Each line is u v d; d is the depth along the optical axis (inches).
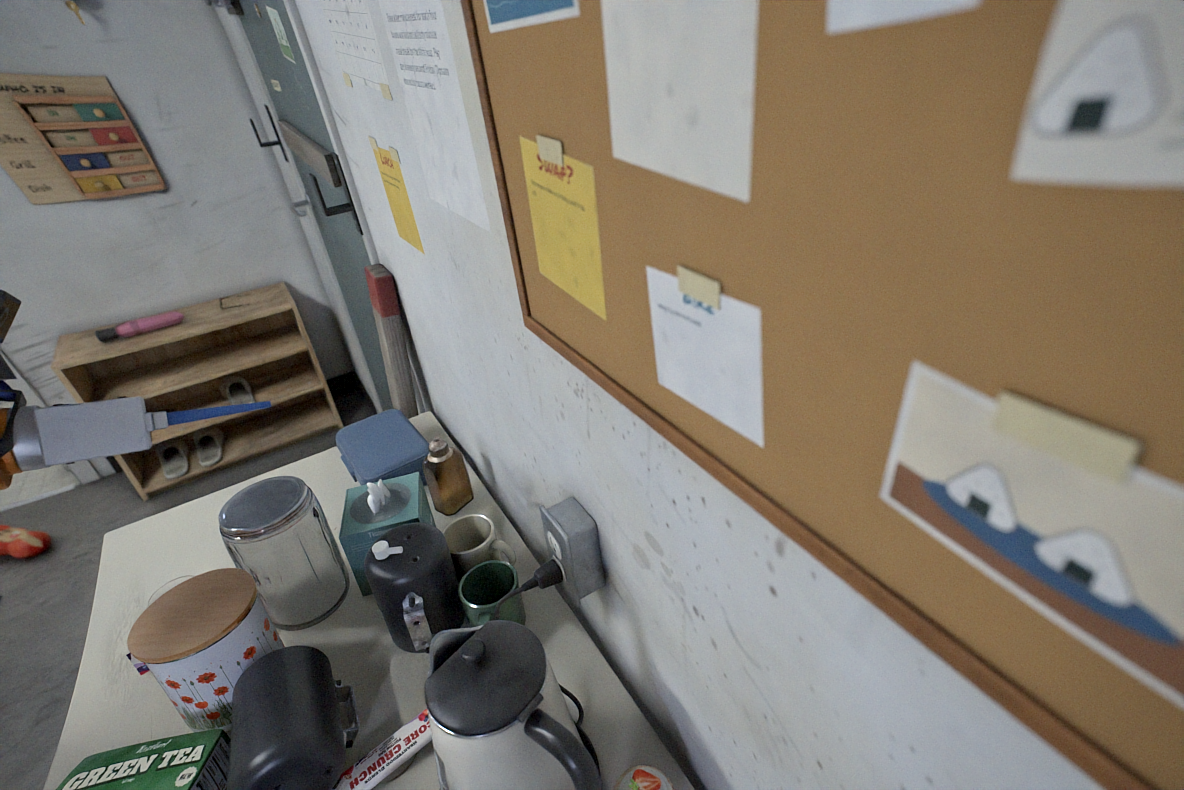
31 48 88.27
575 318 22.99
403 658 37.07
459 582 39.63
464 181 29.62
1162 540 9.10
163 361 105.35
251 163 101.48
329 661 34.95
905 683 15.20
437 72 27.68
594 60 16.40
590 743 30.88
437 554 35.24
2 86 88.25
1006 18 8.47
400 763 31.57
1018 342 9.58
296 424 112.16
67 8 88.29
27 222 93.33
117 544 48.50
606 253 19.30
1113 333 8.60
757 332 14.39
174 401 108.56
